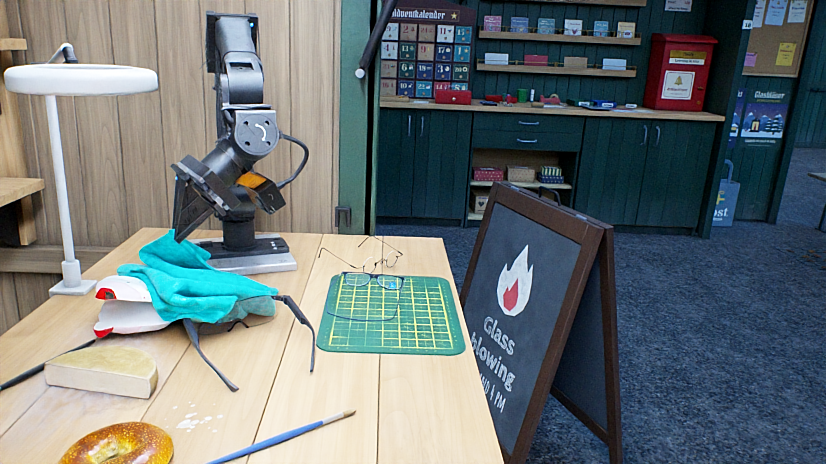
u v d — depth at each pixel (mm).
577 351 1879
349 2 1240
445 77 4540
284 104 1355
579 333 1837
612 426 1797
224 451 646
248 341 881
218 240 1258
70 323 910
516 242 1856
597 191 4506
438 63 4509
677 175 4480
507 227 1911
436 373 818
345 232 1385
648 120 4358
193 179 887
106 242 1443
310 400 745
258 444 647
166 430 675
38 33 1302
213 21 1050
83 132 1366
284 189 1412
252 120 835
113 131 1366
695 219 4583
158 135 1370
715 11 4501
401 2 4401
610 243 1566
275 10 1297
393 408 735
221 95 904
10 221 1354
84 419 688
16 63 1319
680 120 4374
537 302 1721
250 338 890
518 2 4600
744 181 5040
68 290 1005
